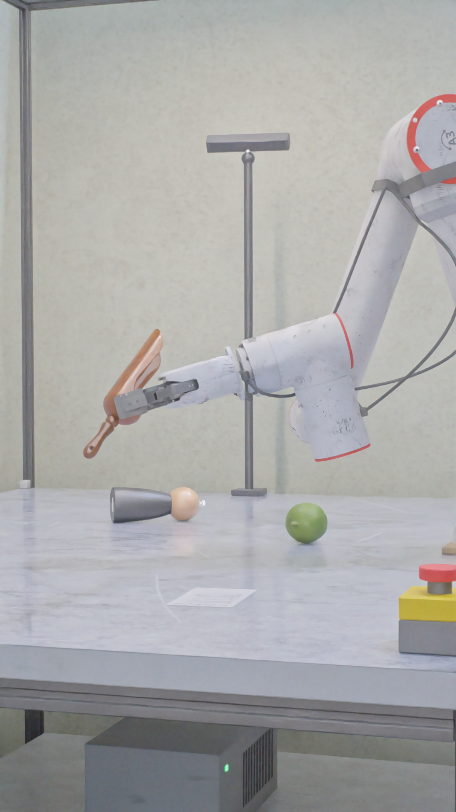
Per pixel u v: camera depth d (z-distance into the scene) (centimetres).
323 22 310.7
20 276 323.5
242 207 317.4
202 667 134.7
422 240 305.9
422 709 129.5
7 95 316.6
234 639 142.7
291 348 190.8
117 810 243.1
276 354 190.6
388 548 210.6
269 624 150.6
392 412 309.0
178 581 180.0
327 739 315.7
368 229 198.0
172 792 240.0
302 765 287.4
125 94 324.7
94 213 327.9
